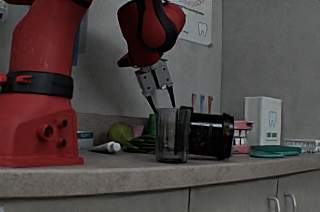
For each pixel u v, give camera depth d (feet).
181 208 2.239
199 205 2.343
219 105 5.218
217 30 5.230
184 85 4.776
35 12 1.884
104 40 4.002
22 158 1.656
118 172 1.833
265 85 4.685
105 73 4.006
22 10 3.379
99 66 3.958
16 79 1.816
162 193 2.140
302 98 4.267
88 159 2.236
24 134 1.678
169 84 3.704
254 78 4.822
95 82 3.923
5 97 1.801
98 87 3.946
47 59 1.902
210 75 5.106
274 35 4.622
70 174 1.659
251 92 4.843
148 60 3.452
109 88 4.037
